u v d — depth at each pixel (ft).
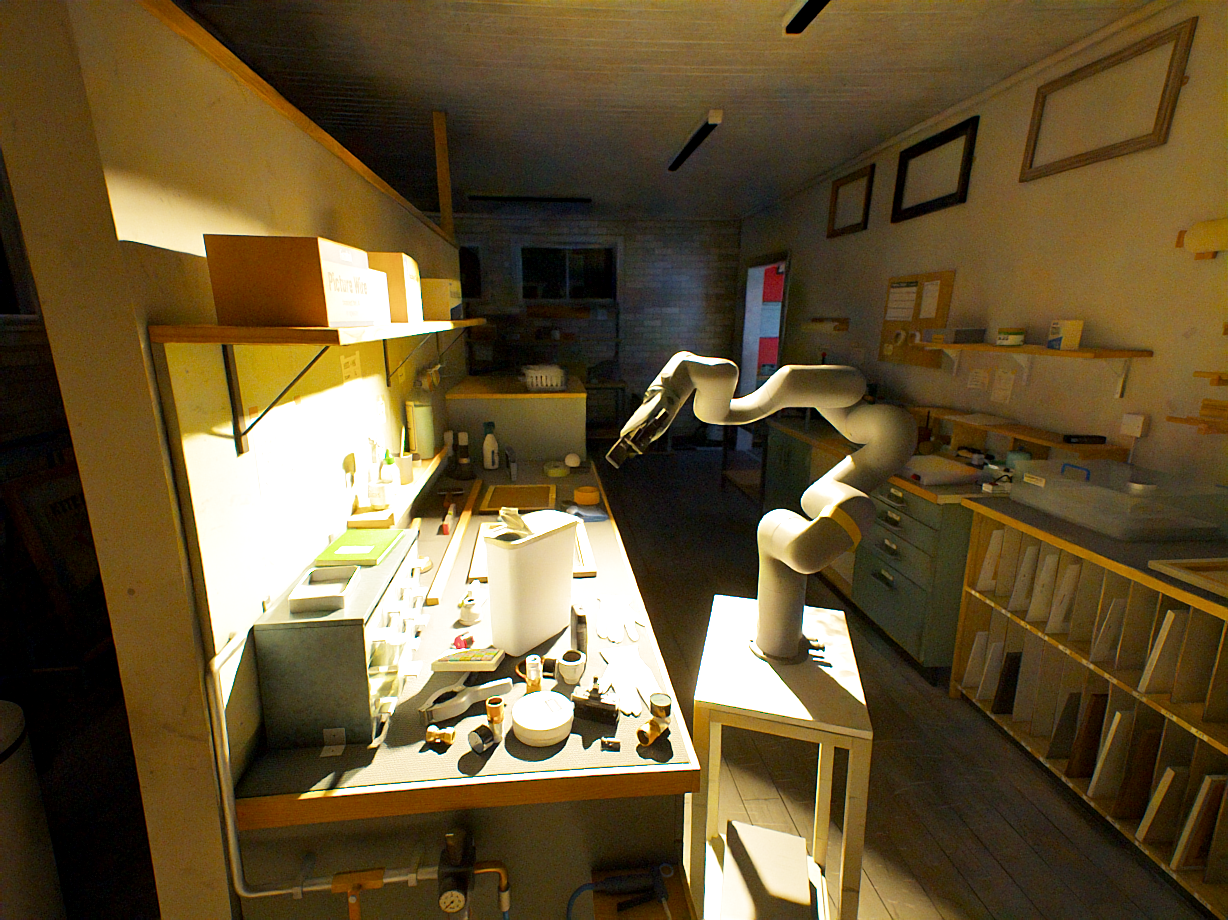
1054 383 9.770
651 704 3.635
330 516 4.608
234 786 3.360
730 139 13.634
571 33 8.571
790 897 4.808
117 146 2.584
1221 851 5.881
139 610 2.925
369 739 3.615
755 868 5.034
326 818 3.281
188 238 3.033
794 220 19.207
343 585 3.834
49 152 2.471
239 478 3.297
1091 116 9.217
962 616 8.692
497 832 3.450
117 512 2.811
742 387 24.265
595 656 4.478
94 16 2.506
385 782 3.324
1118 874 6.345
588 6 7.859
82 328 2.623
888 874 6.236
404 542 4.554
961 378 11.782
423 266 8.767
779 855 5.153
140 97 2.747
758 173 16.928
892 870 6.280
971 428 11.047
